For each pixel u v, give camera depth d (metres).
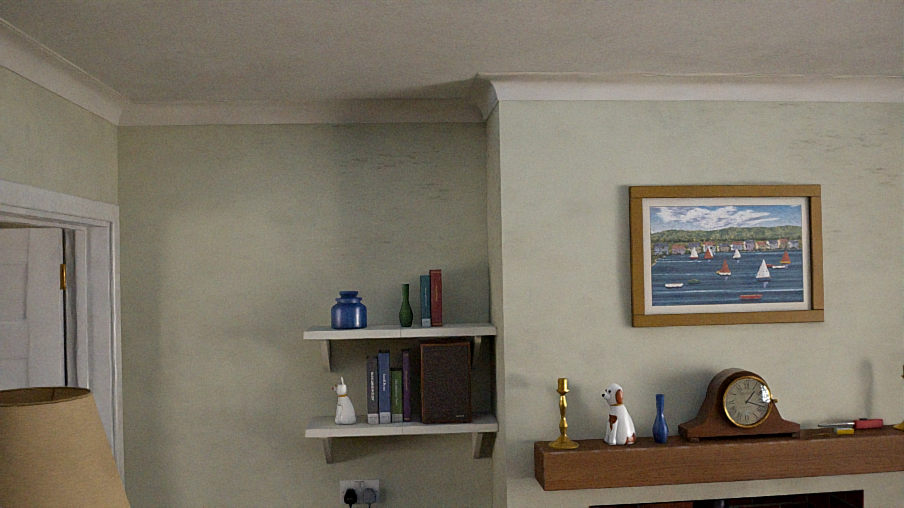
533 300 2.646
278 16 1.956
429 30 2.105
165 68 2.426
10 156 2.093
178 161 2.960
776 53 2.382
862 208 2.738
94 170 2.708
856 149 2.741
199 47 2.208
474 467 3.021
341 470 2.984
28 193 2.164
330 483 2.980
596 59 2.435
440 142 3.034
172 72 2.478
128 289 2.937
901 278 2.745
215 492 2.948
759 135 2.715
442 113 3.023
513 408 2.635
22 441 1.568
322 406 2.983
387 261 3.011
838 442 2.541
